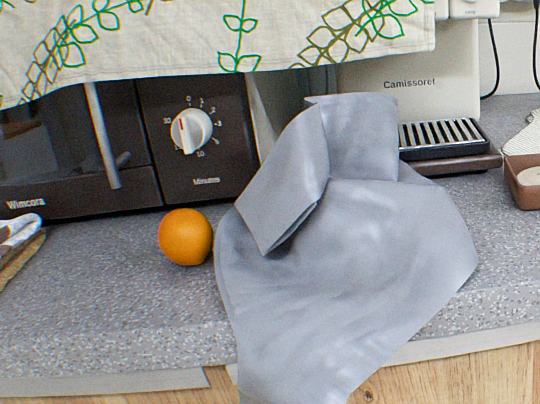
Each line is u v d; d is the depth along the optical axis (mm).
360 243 384
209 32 394
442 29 609
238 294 335
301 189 362
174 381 331
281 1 403
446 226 392
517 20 908
